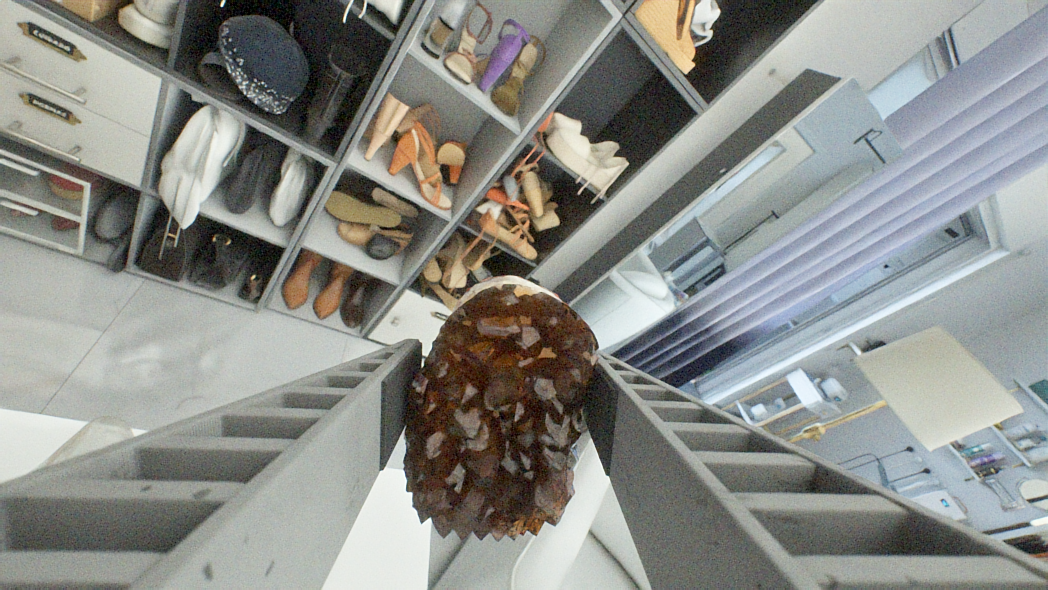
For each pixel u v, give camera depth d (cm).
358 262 133.3
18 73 76.9
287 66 92.2
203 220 120.3
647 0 89.8
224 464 5.3
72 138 90.4
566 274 204.9
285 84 94.4
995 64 109.1
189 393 111.8
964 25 138.7
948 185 135.0
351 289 163.3
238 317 132.6
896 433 325.5
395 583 33.1
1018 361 290.3
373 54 115.0
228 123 95.8
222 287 126.1
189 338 119.7
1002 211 210.6
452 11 87.3
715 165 134.9
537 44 120.6
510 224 143.3
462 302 10.6
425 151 118.0
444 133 136.9
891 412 332.8
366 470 7.9
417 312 151.5
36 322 99.8
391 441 9.3
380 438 8.7
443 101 129.2
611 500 121.3
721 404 346.7
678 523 5.7
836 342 291.7
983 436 289.5
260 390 124.0
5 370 91.7
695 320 179.8
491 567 87.8
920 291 263.5
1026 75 110.8
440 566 128.3
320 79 90.2
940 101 115.7
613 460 9.0
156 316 117.5
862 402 349.9
